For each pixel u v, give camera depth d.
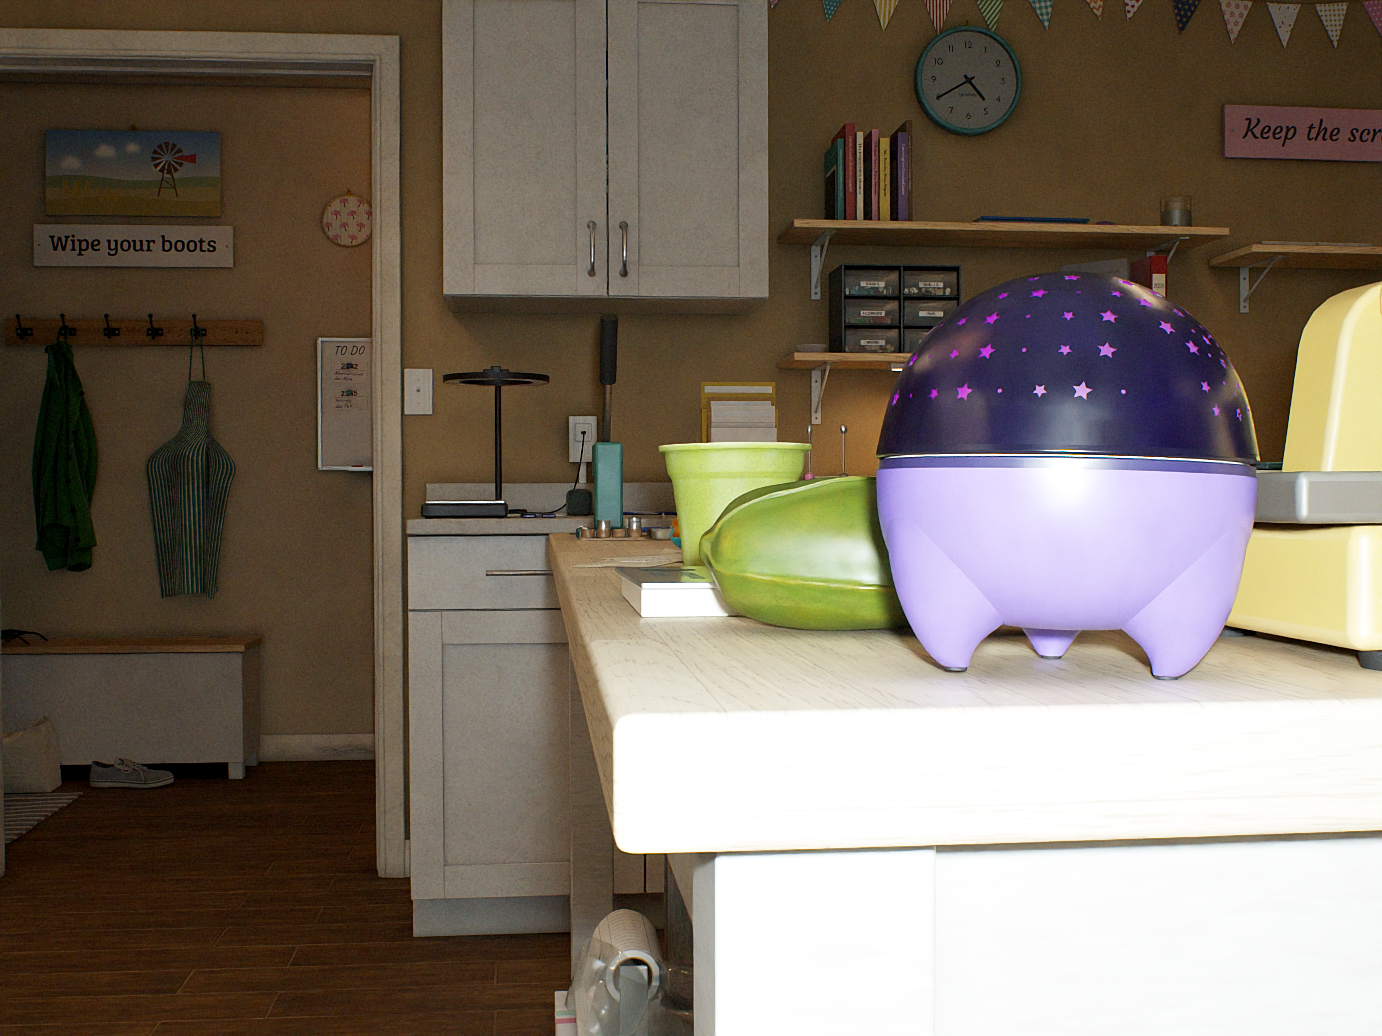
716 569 0.597
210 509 5.305
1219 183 3.977
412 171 3.756
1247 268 3.981
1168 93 3.958
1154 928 0.443
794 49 3.852
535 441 3.800
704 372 3.842
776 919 0.410
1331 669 0.467
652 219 3.510
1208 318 3.980
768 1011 0.410
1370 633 0.457
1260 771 0.393
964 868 0.437
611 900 2.193
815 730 0.381
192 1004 2.815
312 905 3.508
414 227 3.759
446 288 3.455
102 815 4.502
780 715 0.382
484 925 3.270
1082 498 0.411
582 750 2.185
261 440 5.426
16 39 3.637
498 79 3.467
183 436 5.332
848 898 0.412
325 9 3.727
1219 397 0.424
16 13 3.649
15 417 5.335
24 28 3.638
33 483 5.217
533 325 3.795
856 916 0.412
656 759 0.377
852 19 3.866
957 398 0.430
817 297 3.865
